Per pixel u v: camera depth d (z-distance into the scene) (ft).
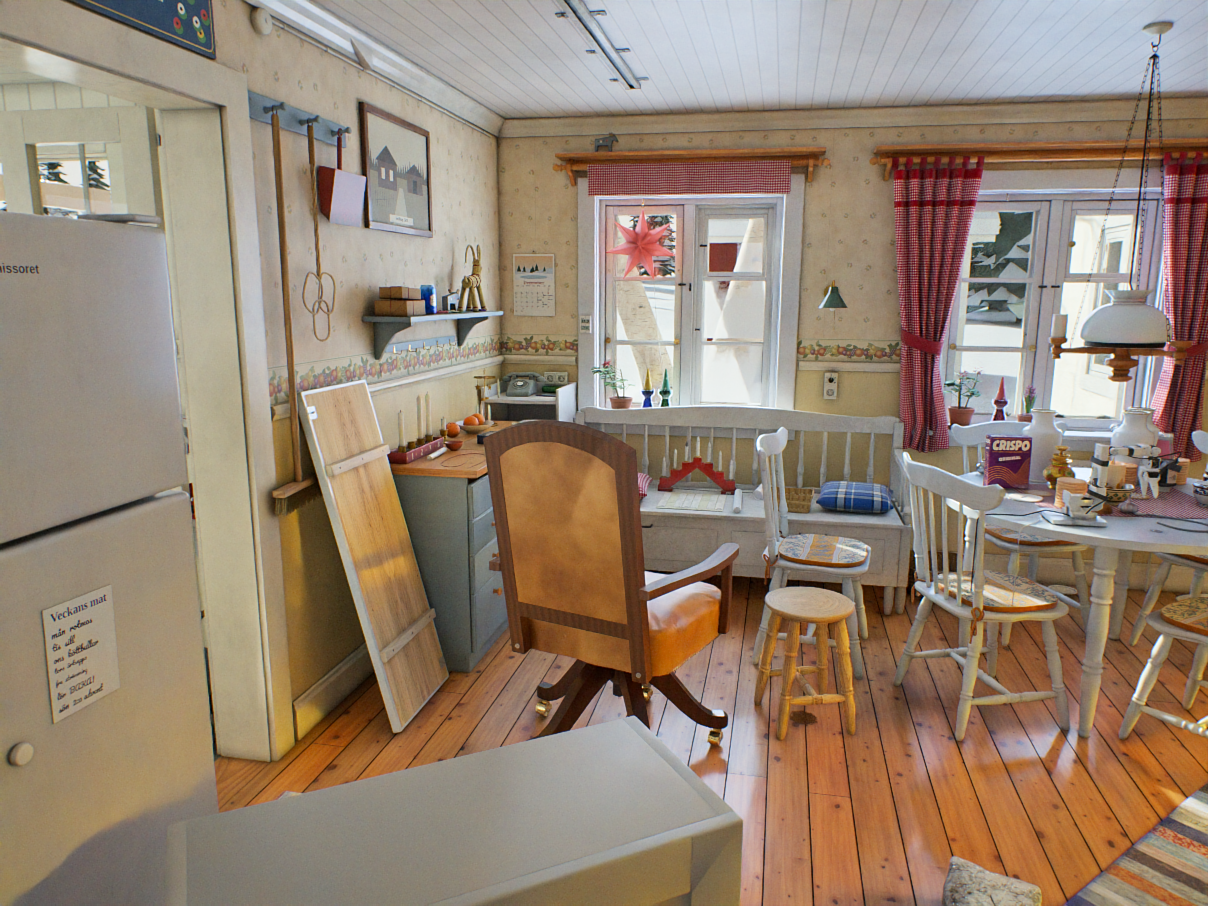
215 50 7.743
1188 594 14.418
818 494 14.997
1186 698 10.420
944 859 7.686
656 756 4.676
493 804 4.230
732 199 15.018
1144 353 10.024
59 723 3.838
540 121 15.062
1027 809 8.438
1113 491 10.309
